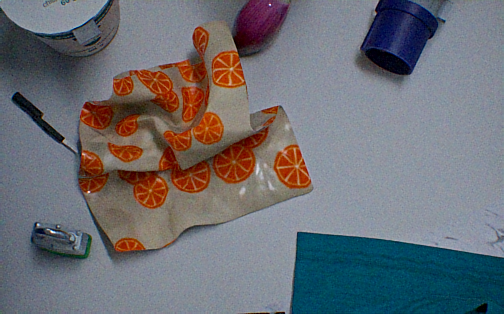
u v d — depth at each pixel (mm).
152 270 812
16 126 841
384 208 816
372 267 802
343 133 829
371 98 834
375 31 809
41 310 809
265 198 814
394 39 795
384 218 814
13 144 838
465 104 831
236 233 816
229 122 751
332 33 847
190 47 849
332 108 834
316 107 835
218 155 825
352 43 845
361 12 850
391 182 820
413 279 799
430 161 822
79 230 785
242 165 820
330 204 818
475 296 794
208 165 824
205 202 816
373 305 790
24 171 833
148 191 823
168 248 815
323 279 801
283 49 846
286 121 828
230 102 756
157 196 822
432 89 834
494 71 835
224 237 816
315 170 824
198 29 807
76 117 840
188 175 824
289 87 839
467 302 778
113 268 814
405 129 828
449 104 831
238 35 821
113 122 831
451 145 824
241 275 809
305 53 844
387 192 818
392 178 820
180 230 802
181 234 817
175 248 815
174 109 815
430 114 830
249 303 804
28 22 749
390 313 786
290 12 852
